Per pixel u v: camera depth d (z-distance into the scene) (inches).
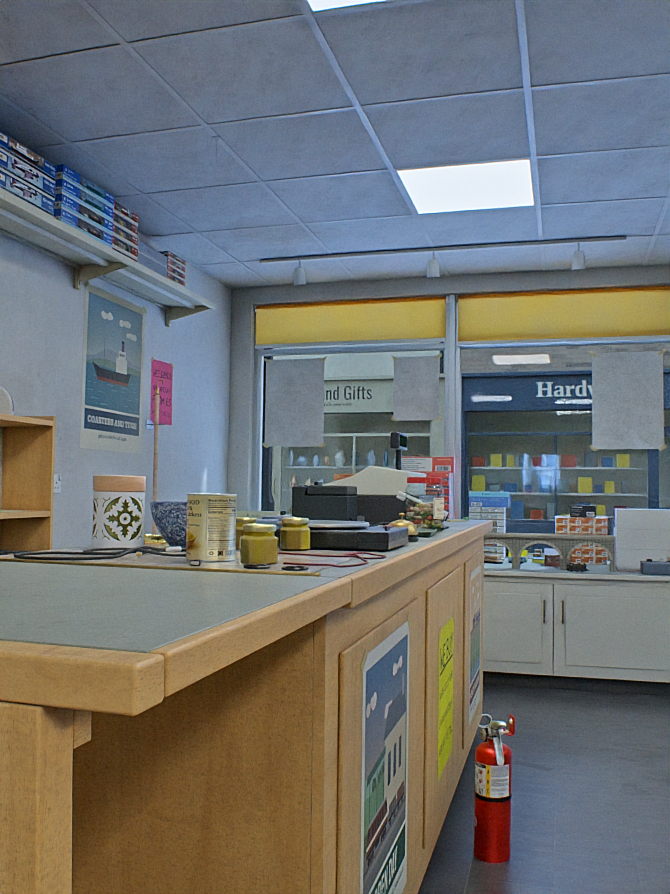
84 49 99.14
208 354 206.70
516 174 138.02
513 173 137.61
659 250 179.69
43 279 140.12
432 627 79.69
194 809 46.30
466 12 90.54
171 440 186.99
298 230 170.55
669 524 172.05
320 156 131.95
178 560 51.98
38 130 122.34
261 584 40.79
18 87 108.68
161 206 156.15
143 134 123.71
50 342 142.20
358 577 45.78
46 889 22.67
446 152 129.48
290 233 172.58
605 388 196.79
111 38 96.65
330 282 213.07
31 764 22.53
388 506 111.18
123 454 166.33
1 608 31.28
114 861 47.53
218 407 212.74
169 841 46.63
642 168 133.92
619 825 97.63
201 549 51.26
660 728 138.64
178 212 159.83
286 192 148.42
